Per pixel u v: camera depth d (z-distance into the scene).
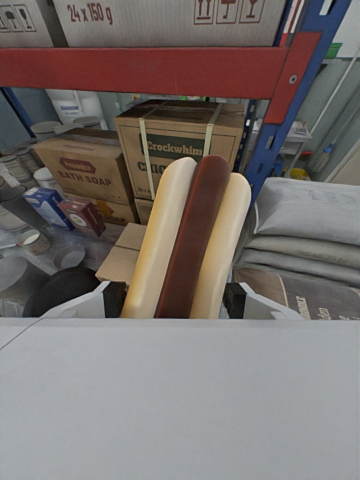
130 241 0.377
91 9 0.237
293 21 1.177
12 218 0.547
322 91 1.580
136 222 0.667
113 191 0.548
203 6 0.211
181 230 0.095
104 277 0.318
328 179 1.641
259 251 0.788
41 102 1.944
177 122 0.332
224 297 0.107
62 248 0.524
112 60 0.264
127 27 0.243
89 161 0.478
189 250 0.093
